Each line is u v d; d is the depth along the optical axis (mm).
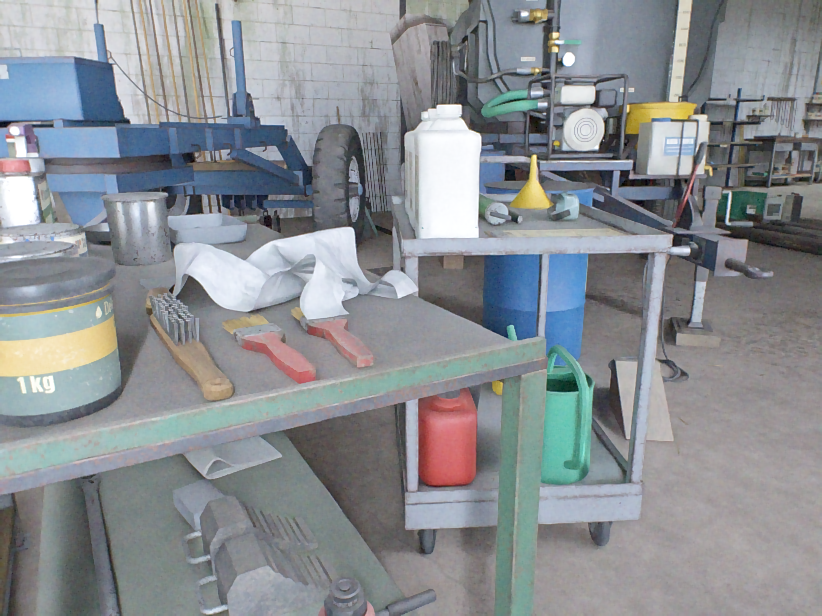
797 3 11147
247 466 1530
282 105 7240
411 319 811
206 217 1558
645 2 3754
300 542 1212
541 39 3777
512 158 2149
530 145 4521
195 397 576
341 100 7565
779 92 11508
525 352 656
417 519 1422
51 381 511
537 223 1644
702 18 3807
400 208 1979
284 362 626
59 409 520
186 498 1330
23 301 486
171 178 3292
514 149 3895
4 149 2574
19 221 893
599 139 3151
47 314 496
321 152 4829
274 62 7082
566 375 1586
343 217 4900
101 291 531
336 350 698
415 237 1438
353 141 5102
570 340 2759
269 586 1034
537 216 1778
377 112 7824
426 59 7213
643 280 2633
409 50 7306
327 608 841
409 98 7463
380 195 7928
